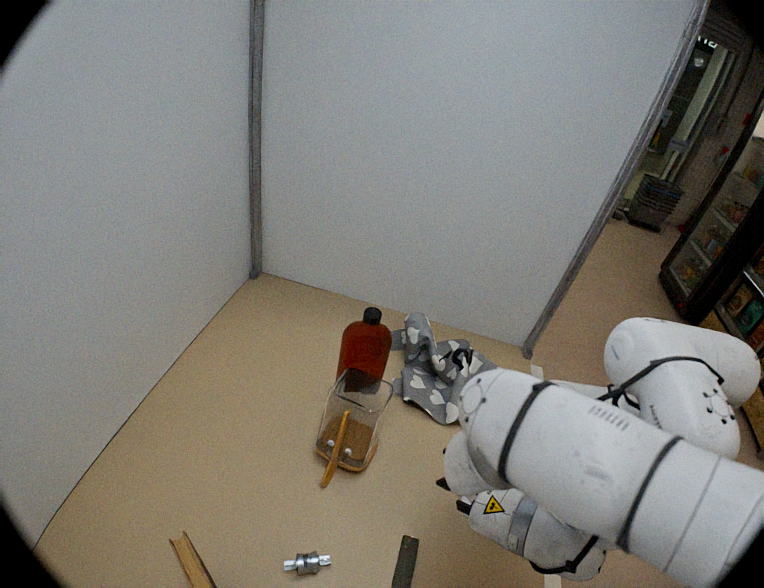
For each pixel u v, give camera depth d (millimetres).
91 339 517
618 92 622
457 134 727
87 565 453
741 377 329
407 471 676
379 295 995
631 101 624
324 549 551
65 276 445
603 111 645
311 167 831
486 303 936
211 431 663
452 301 955
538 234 806
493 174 755
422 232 863
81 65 376
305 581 512
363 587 519
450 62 658
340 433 590
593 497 201
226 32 612
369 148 780
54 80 349
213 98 641
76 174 421
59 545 460
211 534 534
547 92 650
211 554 513
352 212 872
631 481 197
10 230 353
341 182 836
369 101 726
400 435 730
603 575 1362
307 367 815
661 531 187
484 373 331
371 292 995
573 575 388
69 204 423
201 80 594
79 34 357
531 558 418
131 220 538
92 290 497
